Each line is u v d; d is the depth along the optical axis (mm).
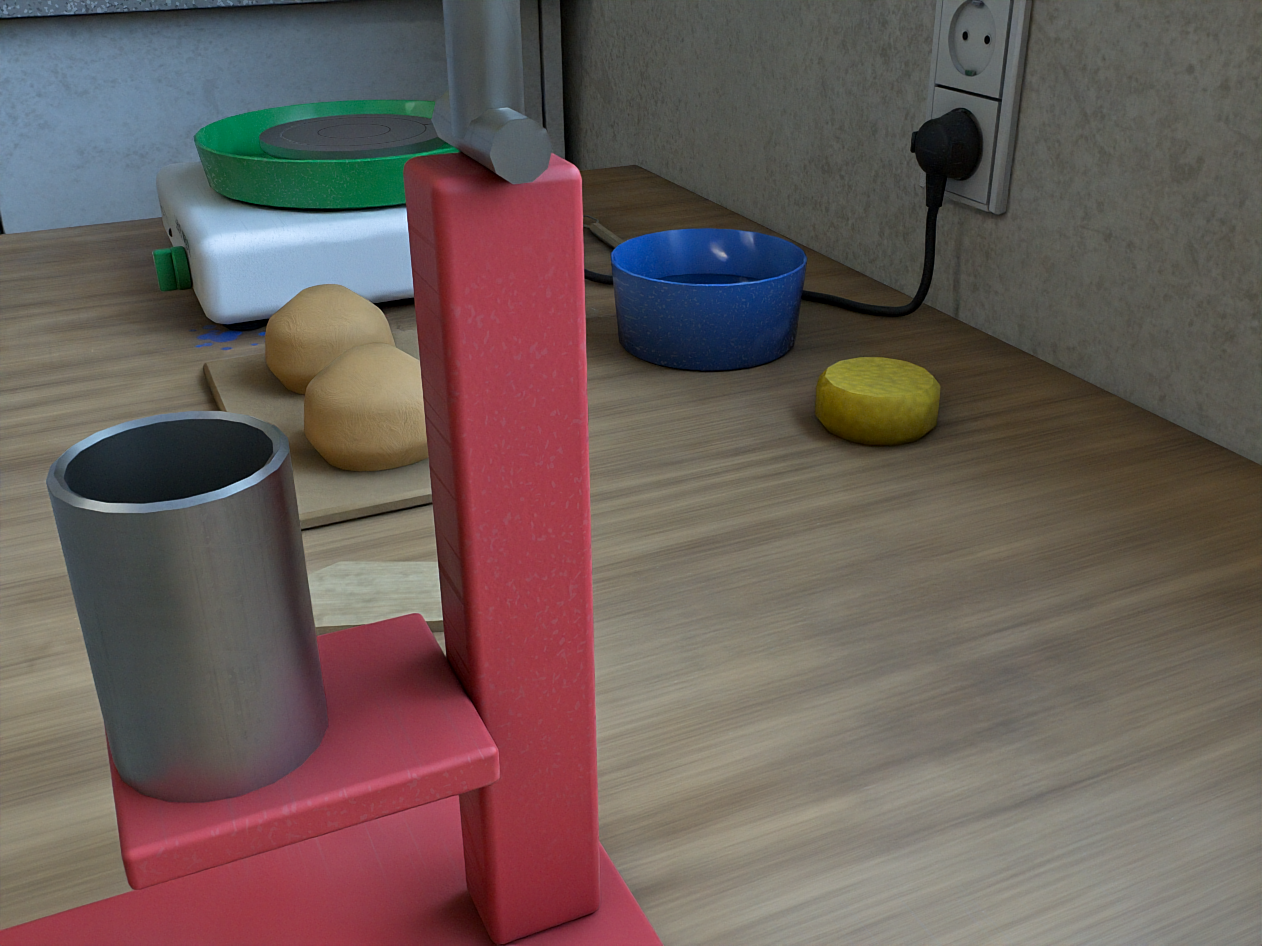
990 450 589
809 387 659
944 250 765
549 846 305
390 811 258
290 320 623
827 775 383
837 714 410
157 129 1080
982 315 744
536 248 240
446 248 233
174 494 262
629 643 448
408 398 544
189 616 230
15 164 1045
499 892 305
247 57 1087
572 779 300
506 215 235
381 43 1129
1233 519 527
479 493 257
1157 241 613
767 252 738
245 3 1033
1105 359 660
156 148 1085
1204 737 399
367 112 906
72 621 463
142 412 635
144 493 258
